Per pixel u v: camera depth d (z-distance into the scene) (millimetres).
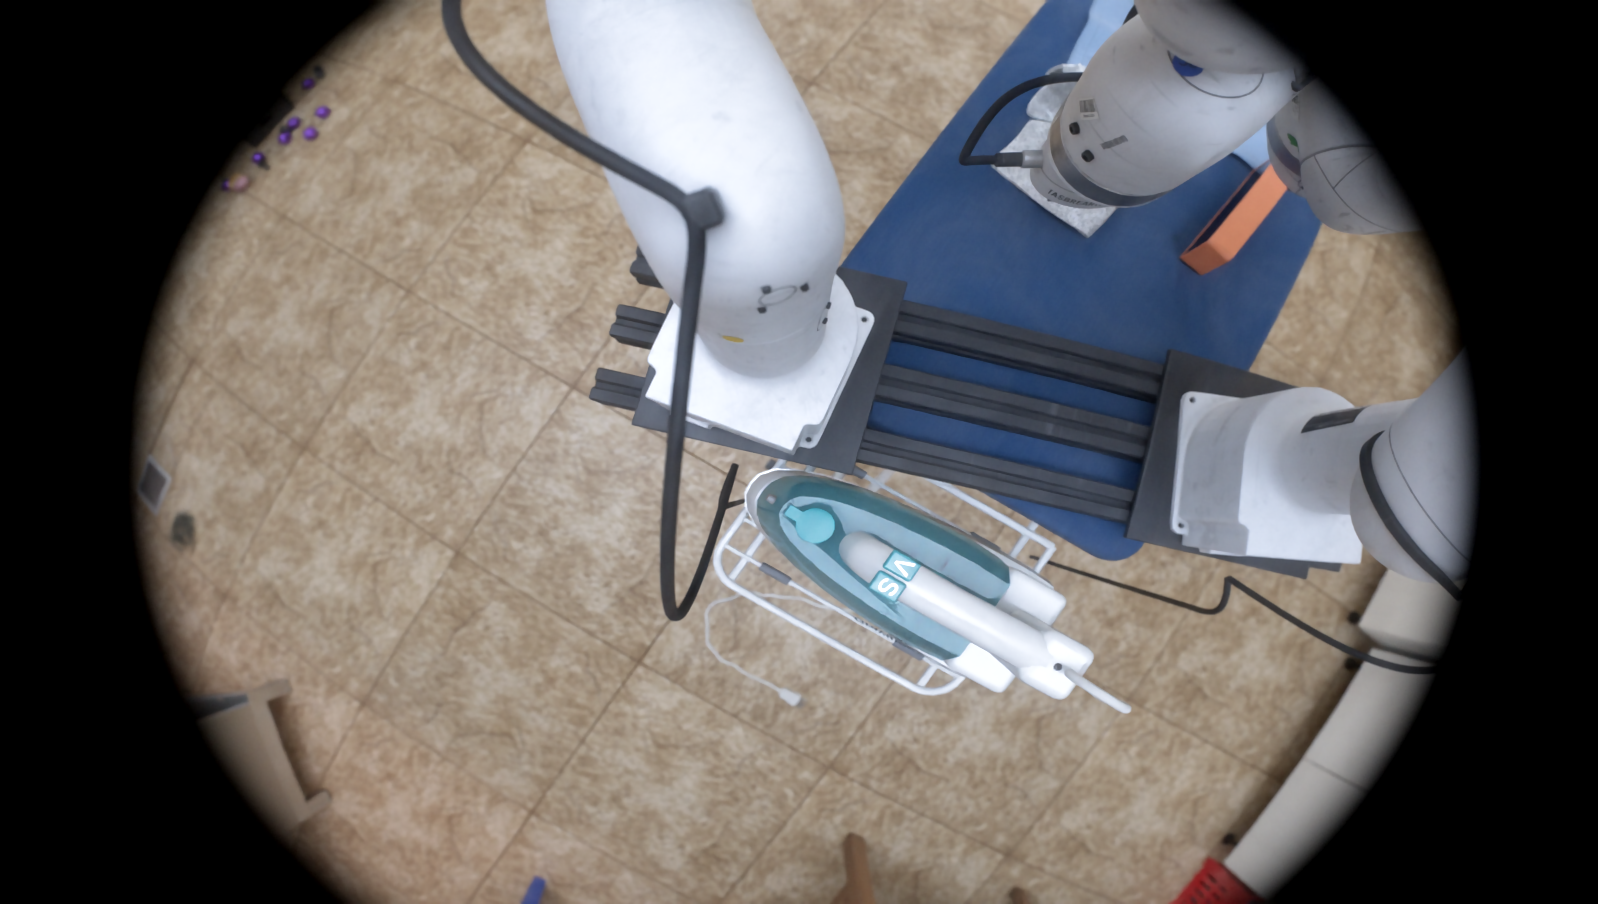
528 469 1364
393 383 1371
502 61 1407
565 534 1358
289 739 1333
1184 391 453
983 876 1327
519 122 1399
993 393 459
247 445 1364
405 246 1385
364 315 1378
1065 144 271
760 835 1331
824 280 228
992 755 1340
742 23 183
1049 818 1334
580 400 1371
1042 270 494
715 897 1323
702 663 1347
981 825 1333
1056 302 493
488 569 1354
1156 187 257
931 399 458
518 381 1372
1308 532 374
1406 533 192
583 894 1322
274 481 1361
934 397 458
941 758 1340
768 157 173
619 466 1365
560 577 1354
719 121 170
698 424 424
